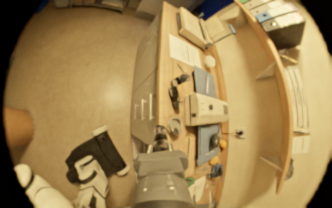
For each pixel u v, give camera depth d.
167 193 0.082
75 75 0.763
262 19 0.229
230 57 0.722
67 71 0.689
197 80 0.555
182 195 0.084
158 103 0.439
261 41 0.411
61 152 0.559
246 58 0.592
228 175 0.643
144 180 0.105
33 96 0.350
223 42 0.766
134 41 1.278
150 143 0.541
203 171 0.568
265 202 0.265
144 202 0.070
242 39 0.590
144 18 1.377
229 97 0.747
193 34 0.571
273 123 0.420
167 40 0.512
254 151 0.510
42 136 0.414
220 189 0.640
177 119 0.472
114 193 0.827
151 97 0.497
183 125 0.500
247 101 0.609
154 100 0.526
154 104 0.522
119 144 1.027
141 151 1.077
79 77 0.797
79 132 0.757
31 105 0.326
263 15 0.223
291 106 0.211
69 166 0.494
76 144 0.708
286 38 0.193
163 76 0.462
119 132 1.051
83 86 0.831
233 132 0.691
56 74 0.587
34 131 0.331
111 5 0.878
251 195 0.400
